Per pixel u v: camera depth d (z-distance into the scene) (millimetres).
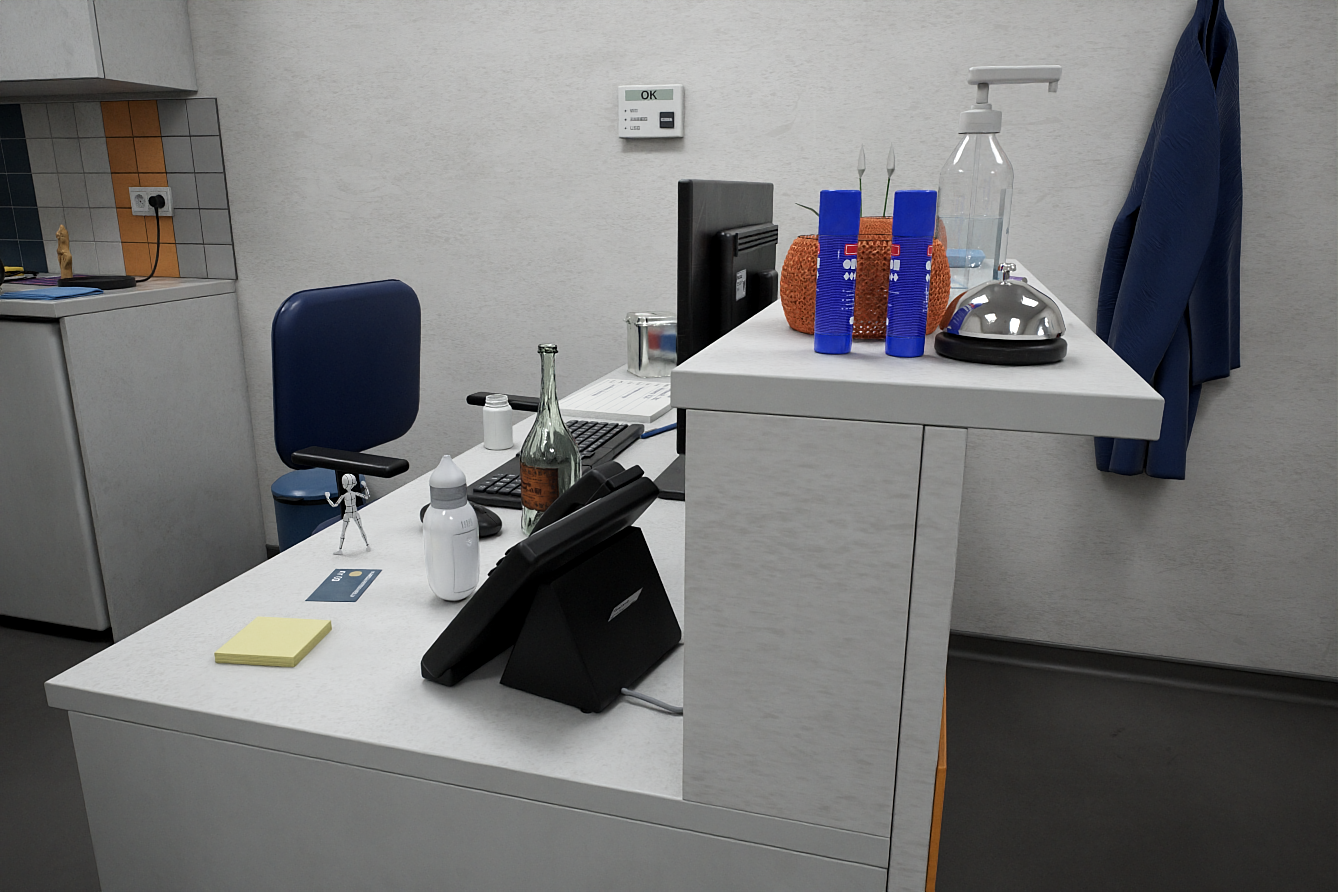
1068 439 2194
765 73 2173
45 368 2244
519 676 795
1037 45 2005
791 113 2180
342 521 1211
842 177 2185
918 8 2050
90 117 2714
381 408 2132
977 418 537
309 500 2525
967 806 1813
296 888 794
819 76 2142
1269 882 1617
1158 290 1942
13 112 2786
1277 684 2201
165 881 839
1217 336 1988
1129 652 2278
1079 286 2103
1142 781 1892
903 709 597
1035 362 594
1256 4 1879
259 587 1010
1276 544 2126
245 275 2714
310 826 770
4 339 2257
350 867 769
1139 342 1974
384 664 848
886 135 2135
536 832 705
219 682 816
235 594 993
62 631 2516
